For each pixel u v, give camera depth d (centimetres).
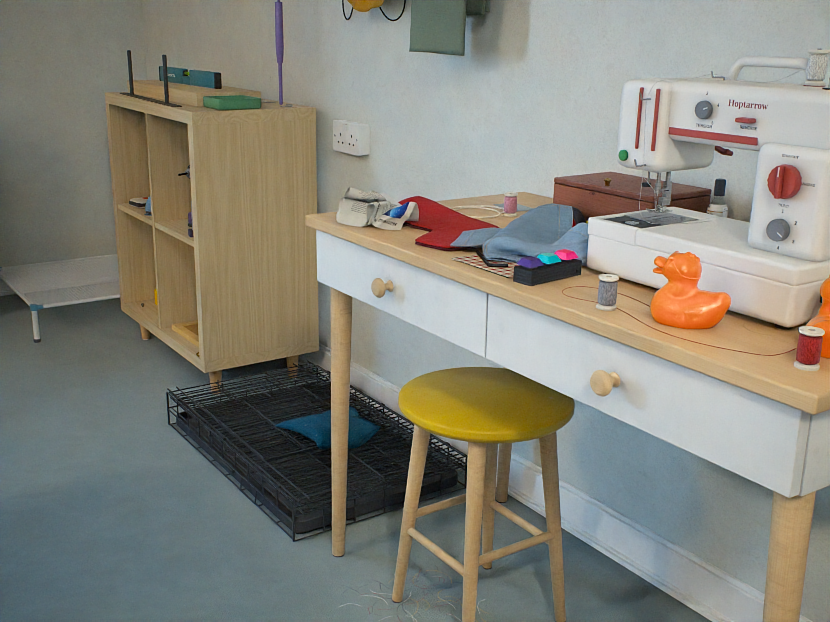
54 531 215.4
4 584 195.4
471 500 167.2
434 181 245.8
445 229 171.3
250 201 278.2
